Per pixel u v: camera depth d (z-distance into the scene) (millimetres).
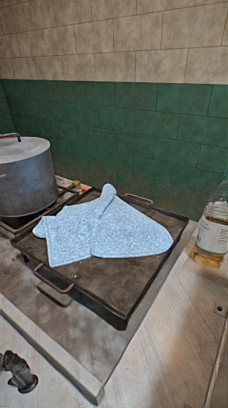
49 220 730
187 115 1593
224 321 454
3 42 2280
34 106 2494
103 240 679
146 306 591
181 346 417
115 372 385
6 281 671
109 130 2059
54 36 1901
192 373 381
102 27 1631
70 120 2281
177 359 399
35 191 790
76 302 606
